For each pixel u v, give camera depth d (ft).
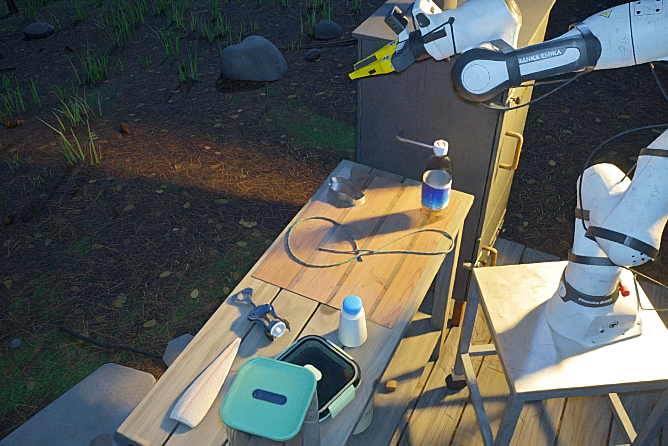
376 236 4.883
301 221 5.027
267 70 11.404
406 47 4.034
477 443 5.819
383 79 5.312
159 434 3.613
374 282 4.504
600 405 6.101
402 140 5.459
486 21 3.718
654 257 3.680
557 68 3.479
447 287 5.775
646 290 7.251
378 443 5.282
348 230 4.944
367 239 4.859
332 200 5.239
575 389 4.263
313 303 4.367
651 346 4.493
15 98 11.538
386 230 4.935
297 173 9.058
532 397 4.294
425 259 4.676
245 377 3.153
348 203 5.205
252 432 2.906
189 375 3.924
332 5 13.645
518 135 5.299
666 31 3.305
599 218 3.846
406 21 4.031
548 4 5.503
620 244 3.666
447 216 5.052
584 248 4.181
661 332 4.588
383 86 5.357
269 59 11.403
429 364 6.517
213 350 4.070
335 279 4.535
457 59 3.698
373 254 4.728
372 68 4.196
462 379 6.097
